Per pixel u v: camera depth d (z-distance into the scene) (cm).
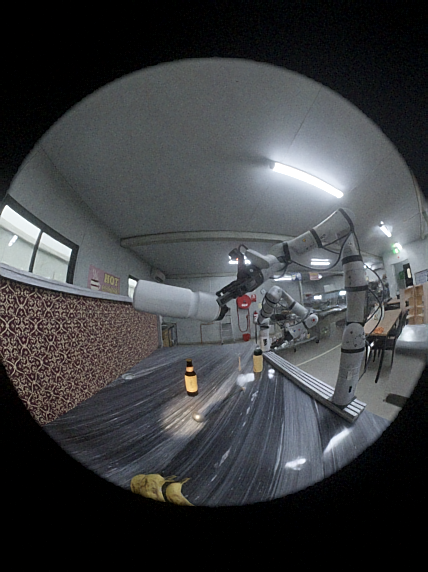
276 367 78.2
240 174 113.2
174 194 137.3
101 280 158.6
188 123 53.0
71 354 32.5
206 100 32.7
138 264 302.9
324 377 131.7
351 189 90.5
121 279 221.5
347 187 90.8
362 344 22.5
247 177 117.0
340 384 24.5
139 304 25.6
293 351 283.9
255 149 79.9
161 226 201.1
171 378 74.9
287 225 211.4
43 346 18.1
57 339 26.9
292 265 474.1
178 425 31.7
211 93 26.3
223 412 41.1
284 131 53.8
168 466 10.5
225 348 146.0
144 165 87.1
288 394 45.3
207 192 140.3
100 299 63.6
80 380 31.3
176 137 65.1
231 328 499.8
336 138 36.9
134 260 279.9
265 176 113.0
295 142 62.0
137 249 268.7
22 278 11.9
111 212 139.1
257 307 524.8
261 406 41.7
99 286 153.2
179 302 28.6
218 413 40.6
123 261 229.2
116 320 77.9
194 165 99.5
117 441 14.2
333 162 66.4
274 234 244.5
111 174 82.4
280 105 28.9
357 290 27.6
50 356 20.0
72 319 39.0
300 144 62.3
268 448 17.0
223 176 116.5
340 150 47.4
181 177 113.1
